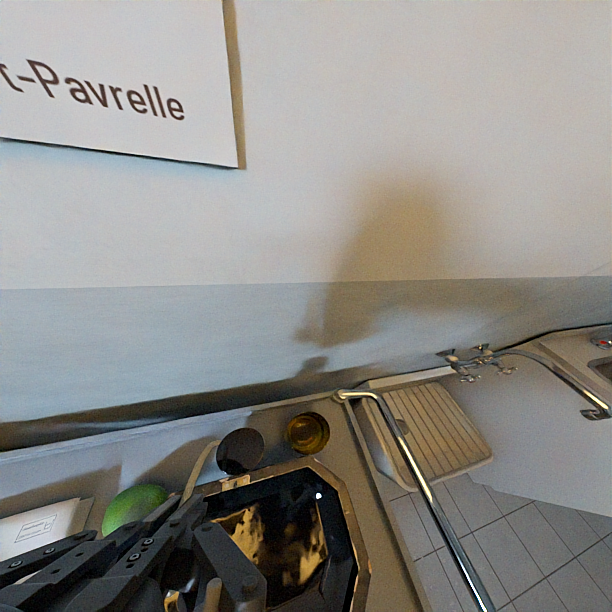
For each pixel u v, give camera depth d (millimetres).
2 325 167
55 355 221
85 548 83
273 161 106
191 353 286
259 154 102
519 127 116
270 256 161
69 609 57
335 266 187
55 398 328
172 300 183
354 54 80
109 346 227
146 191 106
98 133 82
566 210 185
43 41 63
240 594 67
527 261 252
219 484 264
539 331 683
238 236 140
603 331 851
